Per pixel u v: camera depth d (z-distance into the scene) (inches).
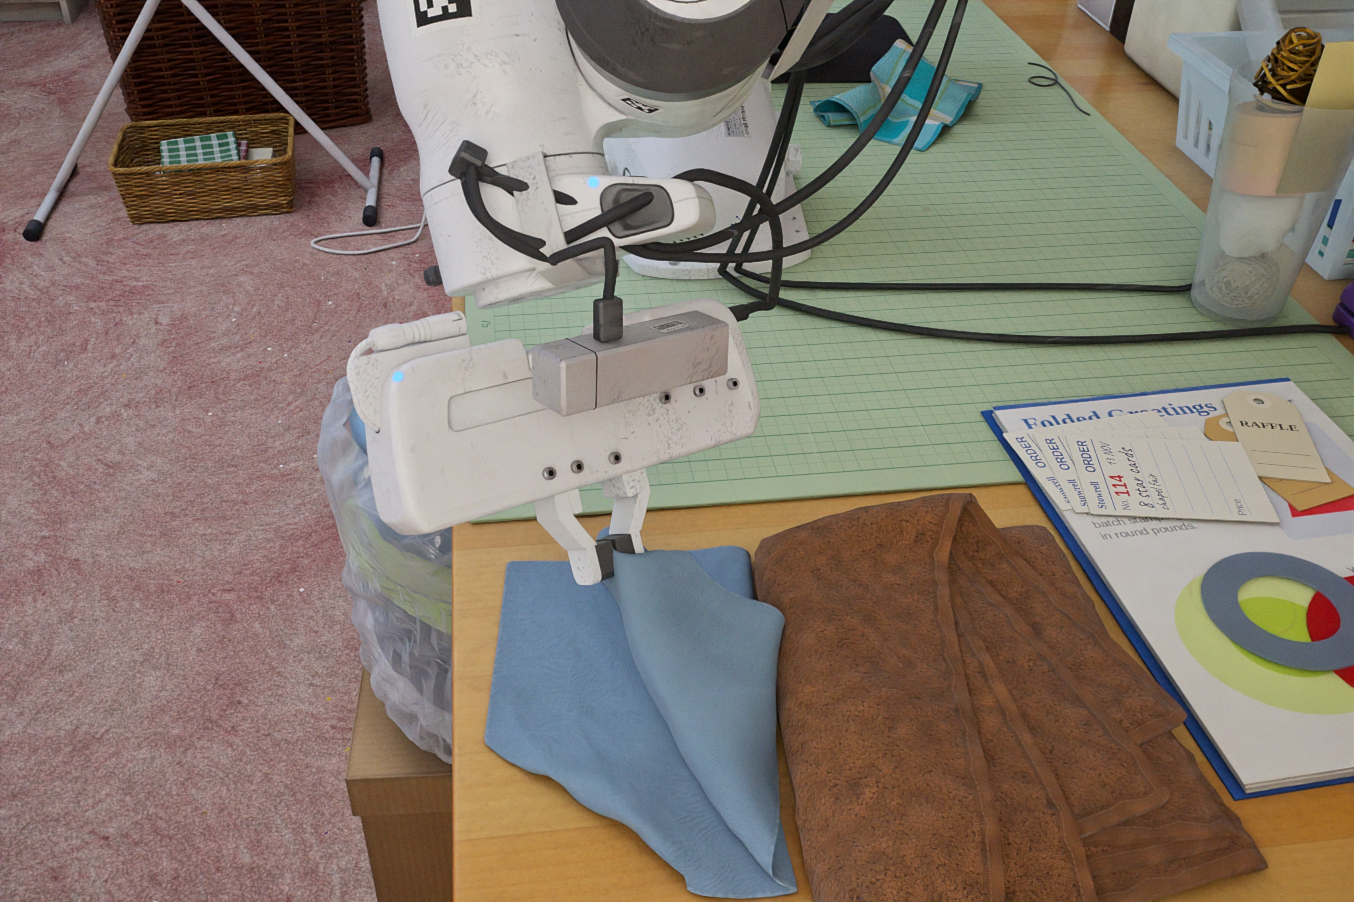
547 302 35.37
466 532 27.64
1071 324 35.05
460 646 24.91
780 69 22.95
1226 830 21.00
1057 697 22.91
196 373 85.07
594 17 19.00
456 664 24.53
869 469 29.57
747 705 22.32
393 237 101.21
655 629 22.93
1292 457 29.77
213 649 64.91
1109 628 25.71
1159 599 25.97
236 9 108.37
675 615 23.22
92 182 107.97
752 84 22.41
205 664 64.07
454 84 21.72
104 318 90.42
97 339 88.18
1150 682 23.50
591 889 20.62
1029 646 23.92
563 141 22.11
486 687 24.06
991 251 38.38
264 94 113.44
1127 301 36.14
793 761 22.08
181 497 74.61
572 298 35.58
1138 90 49.67
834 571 24.79
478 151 21.38
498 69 21.66
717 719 21.99
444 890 50.63
